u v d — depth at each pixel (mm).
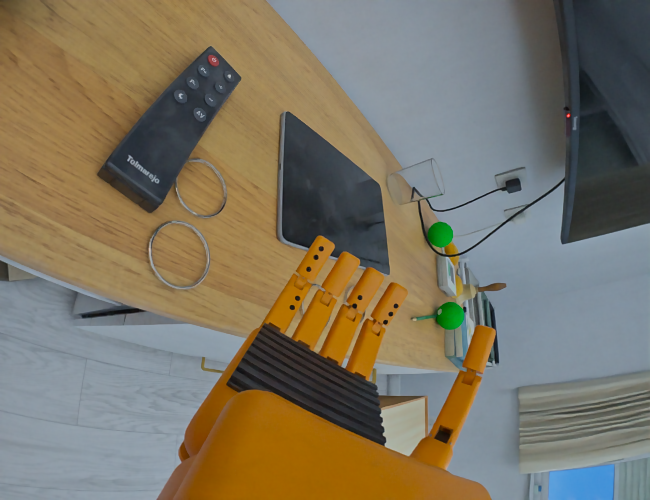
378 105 565
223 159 253
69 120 142
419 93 530
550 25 360
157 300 179
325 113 435
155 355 823
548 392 1375
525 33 385
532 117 542
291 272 299
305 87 402
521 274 1346
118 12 172
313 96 416
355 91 537
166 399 808
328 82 470
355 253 401
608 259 1156
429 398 1840
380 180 559
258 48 327
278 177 311
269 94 328
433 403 1811
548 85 465
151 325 301
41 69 123
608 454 989
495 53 430
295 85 381
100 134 161
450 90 515
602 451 1025
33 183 121
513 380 1592
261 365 121
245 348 137
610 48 246
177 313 190
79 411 577
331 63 484
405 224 623
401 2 375
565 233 662
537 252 1119
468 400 150
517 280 1423
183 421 830
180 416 828
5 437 386
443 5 370
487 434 1535
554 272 1315
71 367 598
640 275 1342
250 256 259
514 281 1437
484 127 587
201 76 220
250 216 269
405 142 652
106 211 160
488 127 586
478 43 420
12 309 500
